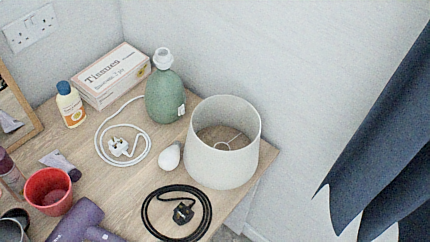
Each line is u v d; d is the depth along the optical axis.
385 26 0.693
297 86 0.935
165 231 0.956
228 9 0.923
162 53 1.015
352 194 0.805
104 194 1.004
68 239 0.865
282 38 0.870
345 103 0.870
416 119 0.587
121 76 1.164
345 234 1.213
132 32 1.281
